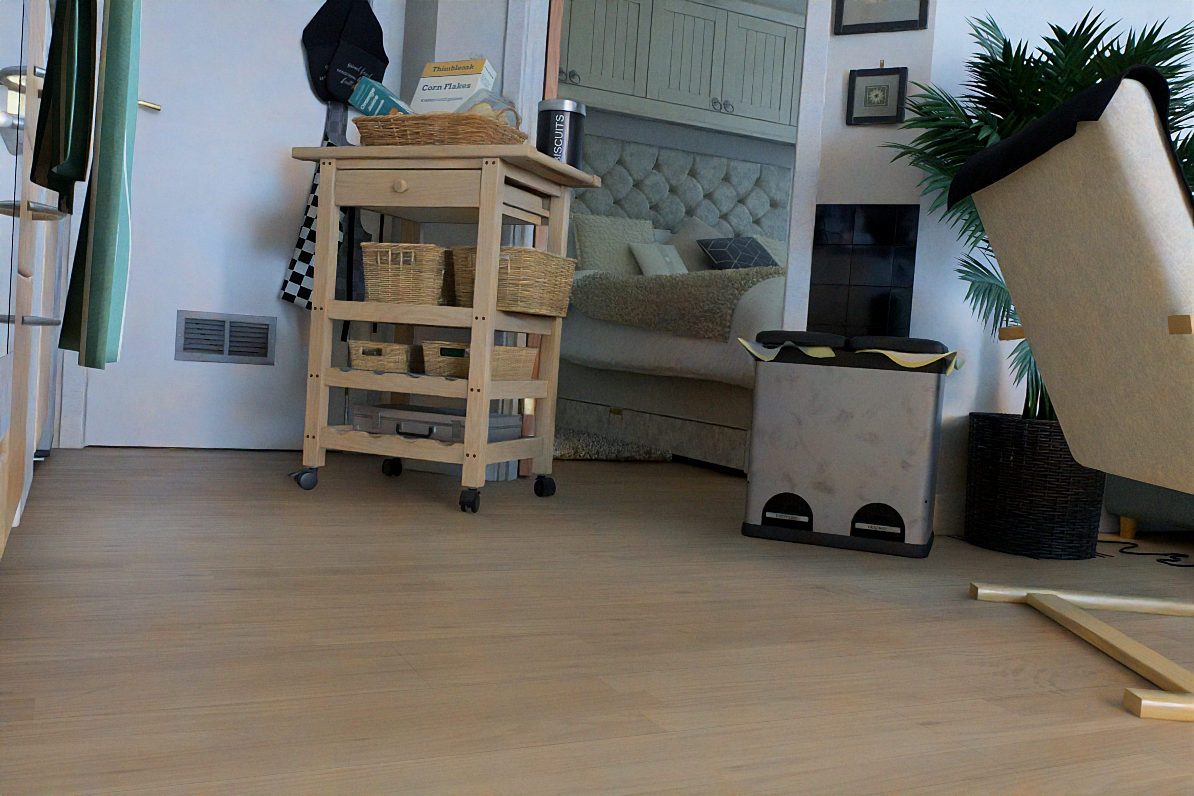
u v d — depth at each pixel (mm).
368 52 3375
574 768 1003
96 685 1138
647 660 1374
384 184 2551
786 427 2367
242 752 986
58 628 1334
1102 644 1577
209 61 3232
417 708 1136
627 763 1025
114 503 2258
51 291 2281
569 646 1414
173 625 1383
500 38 3053
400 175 2534
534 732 1090
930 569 2155
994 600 1886
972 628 1674
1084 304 1558
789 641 1518
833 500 2333
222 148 3265
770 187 5853
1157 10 2848
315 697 1148
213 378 3299
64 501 2240
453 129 2513
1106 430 1656
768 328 3256
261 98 3304
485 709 1148
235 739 1016
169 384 3245
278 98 3326
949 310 2603
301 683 1191
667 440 4005
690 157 5624
